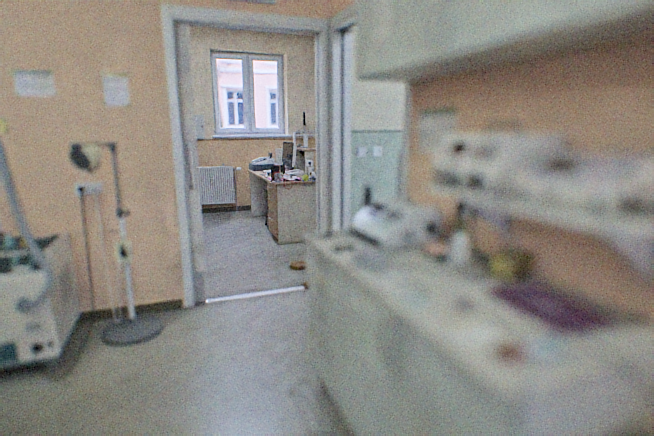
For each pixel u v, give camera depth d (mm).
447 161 1419
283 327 2811
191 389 2144
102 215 2809
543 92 1380
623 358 930
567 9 933
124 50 2665
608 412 939
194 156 2989
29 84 2523
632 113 1119
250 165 6047
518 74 1473
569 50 1268
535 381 826
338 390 1818
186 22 2803
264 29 3030
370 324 1448
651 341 1003
